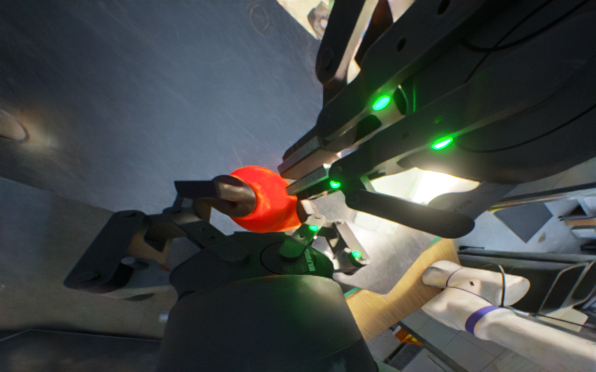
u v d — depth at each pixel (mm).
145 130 264
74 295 1050
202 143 287
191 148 286
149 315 1223
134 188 290
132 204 298
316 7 255
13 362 861
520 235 1909
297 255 75
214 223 343
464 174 52
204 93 263
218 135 288
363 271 494
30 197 827
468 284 573
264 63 266
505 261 1118
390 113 59
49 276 978
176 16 227
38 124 236
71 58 220
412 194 423
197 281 62
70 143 250
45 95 227
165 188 300
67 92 231
